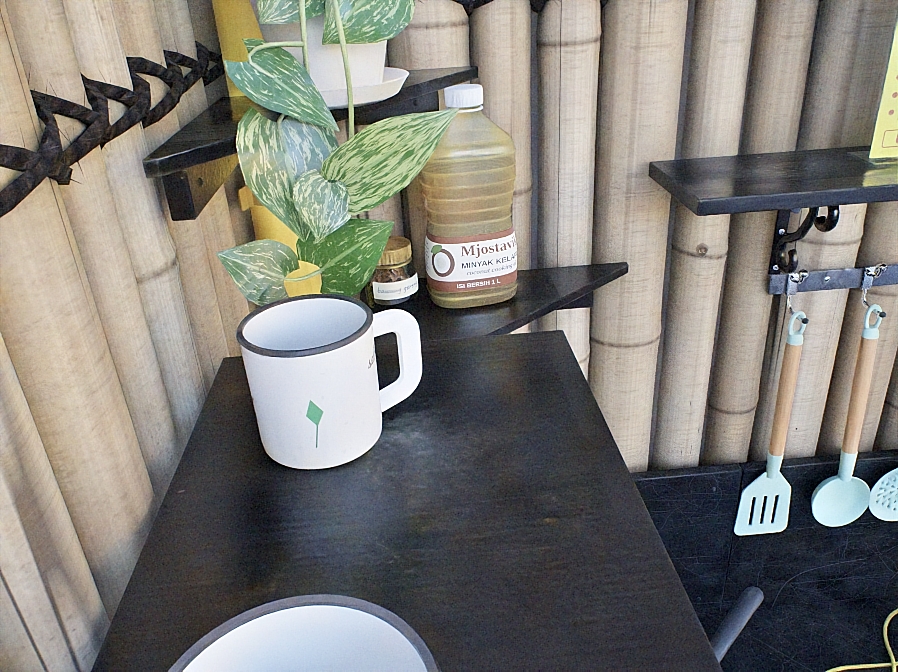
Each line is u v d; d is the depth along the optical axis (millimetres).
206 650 255
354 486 469
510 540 418
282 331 519
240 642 265
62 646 363
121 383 488
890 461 1069
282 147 496
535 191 921
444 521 435
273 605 267
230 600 390
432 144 476
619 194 899
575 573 393
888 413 1105
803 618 1168
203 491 473
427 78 739
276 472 487
